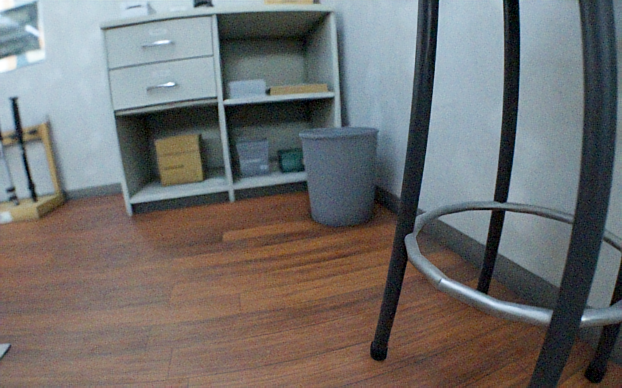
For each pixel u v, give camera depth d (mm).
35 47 1224
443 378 346
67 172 1357
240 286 609
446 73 611
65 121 1290
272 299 561
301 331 470
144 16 904
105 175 1420
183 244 820
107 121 1354
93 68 1264
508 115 350
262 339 455
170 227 952
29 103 1208
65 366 368
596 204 140
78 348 411
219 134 1512
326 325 480
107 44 905
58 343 415
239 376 380
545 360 168
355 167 823
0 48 1158
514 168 475
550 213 349
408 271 617
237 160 1571
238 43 1411
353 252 723
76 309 516
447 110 633
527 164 445
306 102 1579
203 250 779
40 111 1237
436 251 687
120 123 1046
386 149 950
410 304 511
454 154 635
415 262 277
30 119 1230
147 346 432
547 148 401
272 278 634
